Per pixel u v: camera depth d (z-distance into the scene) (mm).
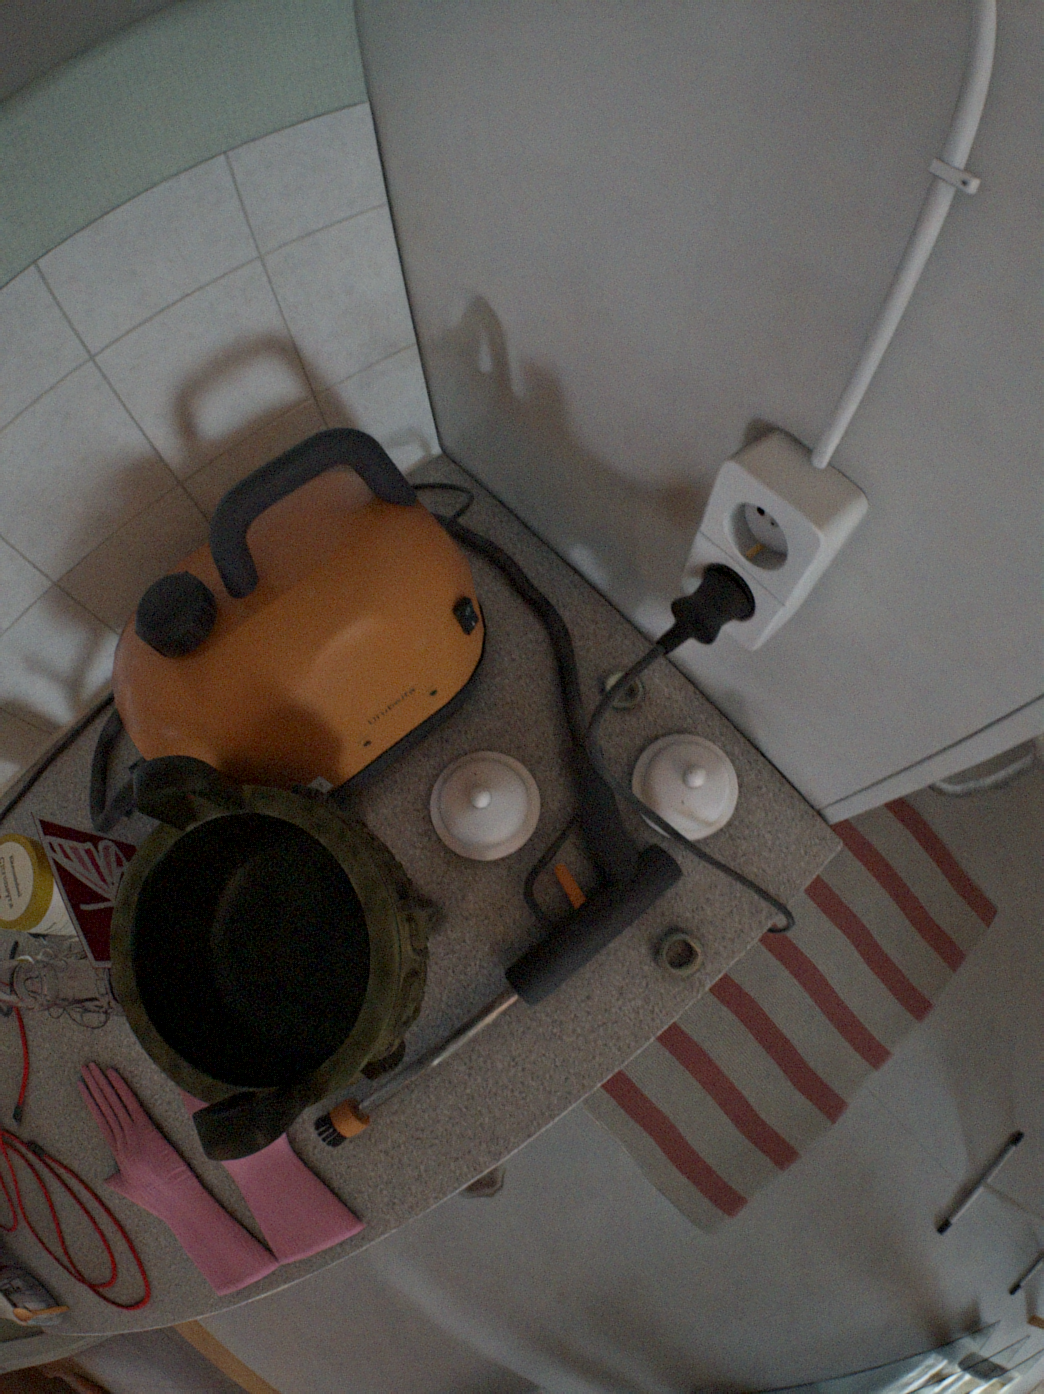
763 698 435
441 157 276
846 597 294
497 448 522
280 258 335
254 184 271
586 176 221
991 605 214
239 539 301
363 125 278
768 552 285
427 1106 382
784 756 462
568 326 323
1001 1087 1037
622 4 119
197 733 318
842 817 444
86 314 261
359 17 187
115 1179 318
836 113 116
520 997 387
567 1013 411
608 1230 983
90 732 503
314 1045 318
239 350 375
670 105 158
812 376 219
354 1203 346
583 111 187
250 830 347
